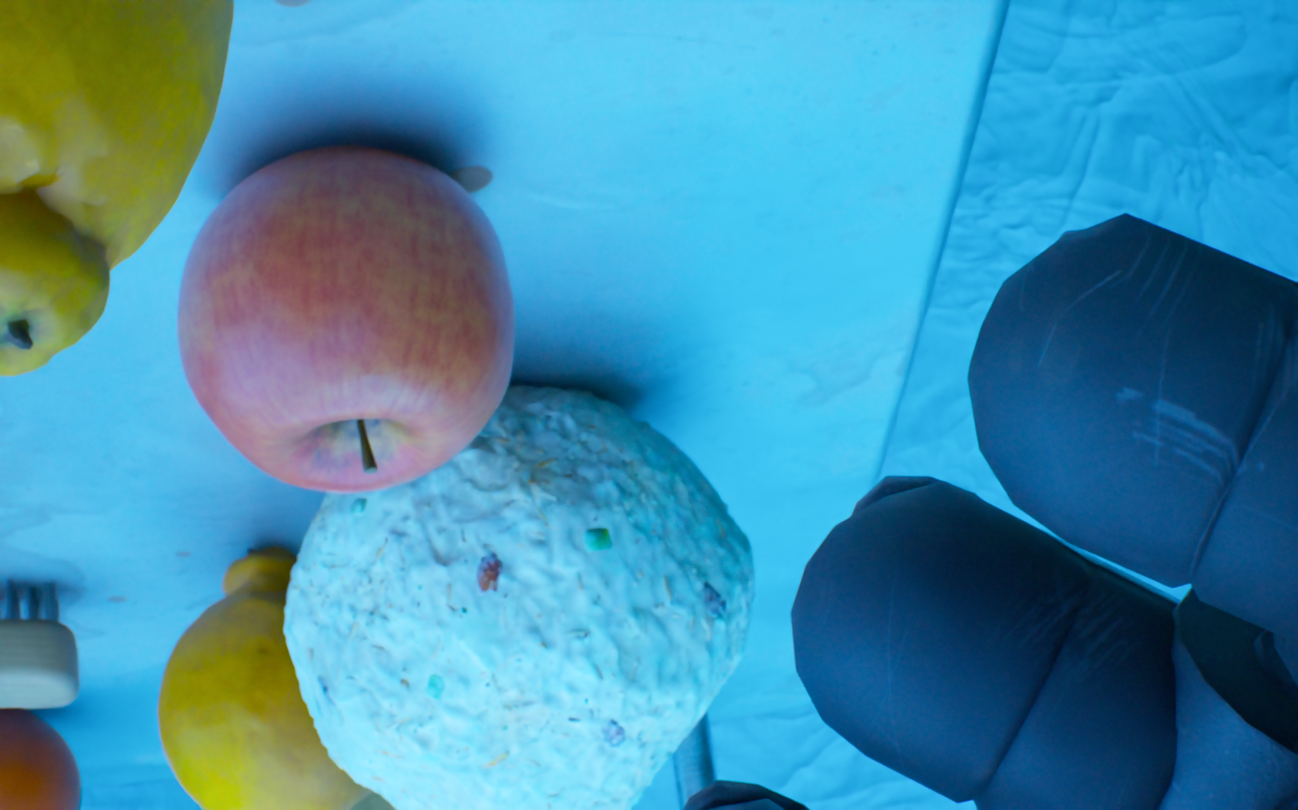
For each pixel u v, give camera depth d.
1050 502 0.092
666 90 0.306
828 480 0.496
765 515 0.516
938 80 0.313
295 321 0.280
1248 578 0.087
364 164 0.294
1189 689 0.101
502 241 0.348
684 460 0.405
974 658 0.105
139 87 0.201
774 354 0.413
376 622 0.365
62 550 0.472
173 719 0.446
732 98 0.311
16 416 0.391
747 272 0.373
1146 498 0.088
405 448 0.307
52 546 0.469
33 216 0.195
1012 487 0.094
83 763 0.699
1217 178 1.207
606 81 0.301
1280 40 1.248
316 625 0.378
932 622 0.105
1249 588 0.087
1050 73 1.235
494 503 0.363
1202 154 1.213
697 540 0.385
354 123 0.303
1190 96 1.231
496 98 0.302
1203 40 1.255
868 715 0.108
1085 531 0.092
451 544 0.361
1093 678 0.103
